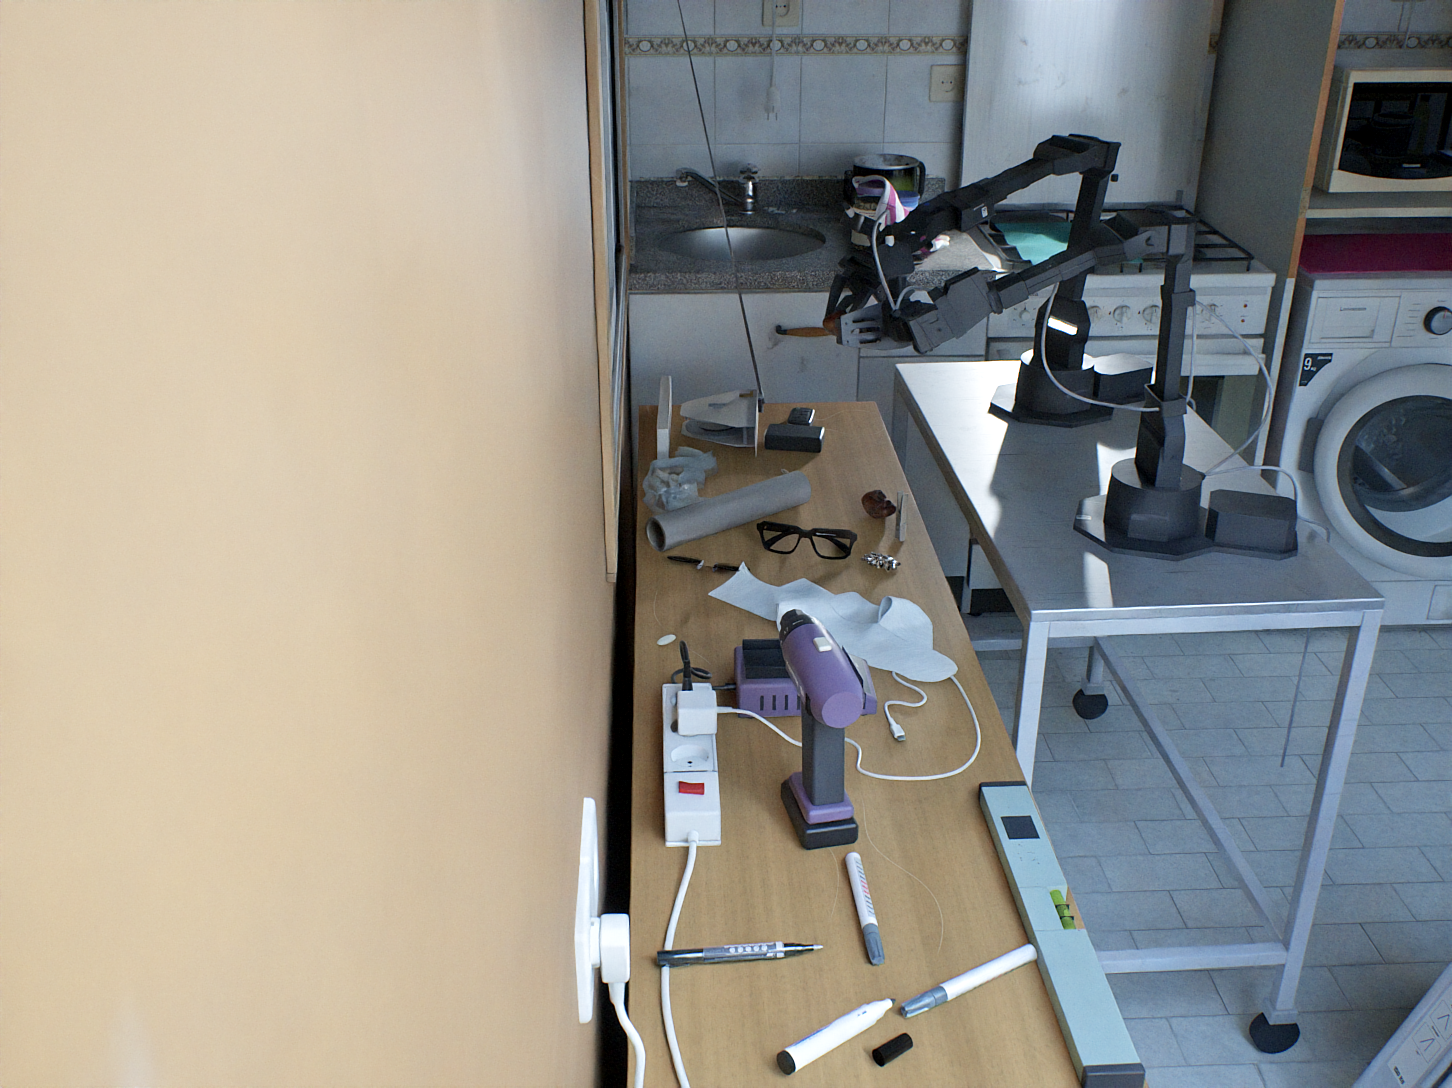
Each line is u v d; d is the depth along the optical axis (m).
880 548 2.058
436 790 0.423
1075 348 2.401
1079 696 3.019
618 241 2.841
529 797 0.708
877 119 3.411
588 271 1.424
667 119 3.388
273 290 0.255
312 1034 0.272
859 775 1.561
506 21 0.671
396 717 0.363
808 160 3.445
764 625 1.857
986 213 2.197
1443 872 2.597
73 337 0.167
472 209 0.533
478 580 0.529
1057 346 2.424
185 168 0.208
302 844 0.267
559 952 0.879
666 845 1.448
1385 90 2.959
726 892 1.388
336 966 0.292
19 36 0.154
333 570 0.297
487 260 0.577
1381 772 2.874
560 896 0.896
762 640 1.699
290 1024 0.256
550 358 0.902
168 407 0.199
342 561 0.305
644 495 2.221
